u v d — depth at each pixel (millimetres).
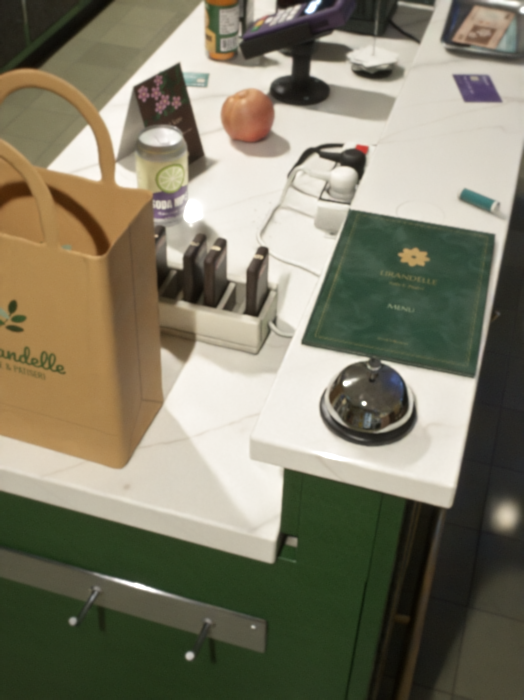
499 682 1802
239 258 1227
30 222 928
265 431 820
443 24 1486
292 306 1157
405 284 972
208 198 1331
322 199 1288
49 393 913
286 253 1239
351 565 902
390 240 1030
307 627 991
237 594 990
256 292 1050
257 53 1510
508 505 2126
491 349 2521
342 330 914
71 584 1065
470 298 958
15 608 1148
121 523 971
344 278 976
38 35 3563
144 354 933
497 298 2686
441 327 923
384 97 1577
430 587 1795
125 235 817
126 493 931
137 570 1017
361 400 797
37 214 919
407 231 1044
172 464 961
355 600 937
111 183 865
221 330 1077
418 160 1171
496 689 1791
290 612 983
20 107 3433
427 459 802
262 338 1086
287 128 1488
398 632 1876
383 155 1177
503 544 2045
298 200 1334
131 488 936
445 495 790
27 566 1068
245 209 1313
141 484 941
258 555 918
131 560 1008
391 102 1565
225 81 1602
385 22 1742
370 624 953
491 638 1872
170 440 986
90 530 995
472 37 1439
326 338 905
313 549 904
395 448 810
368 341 904
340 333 911
